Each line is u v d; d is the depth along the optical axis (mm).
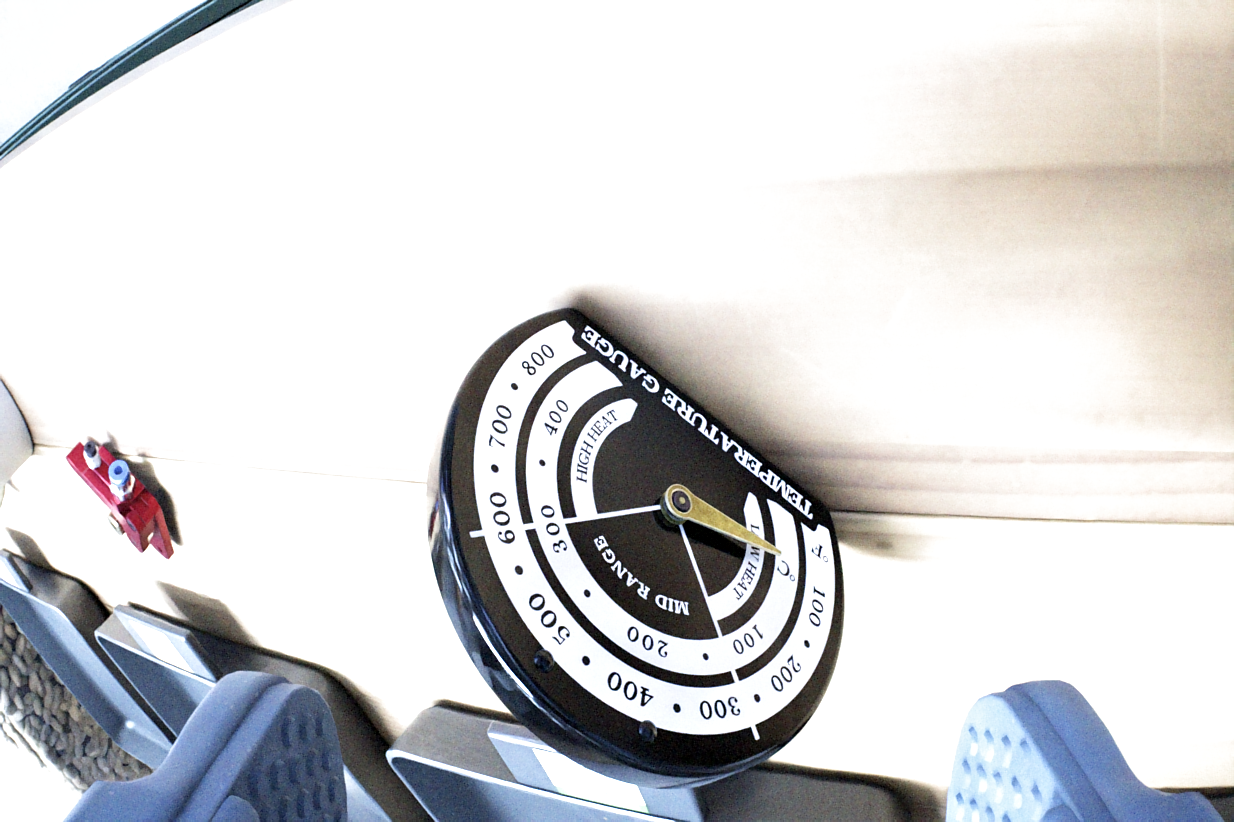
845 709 228
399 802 368
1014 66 114
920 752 229
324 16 149
